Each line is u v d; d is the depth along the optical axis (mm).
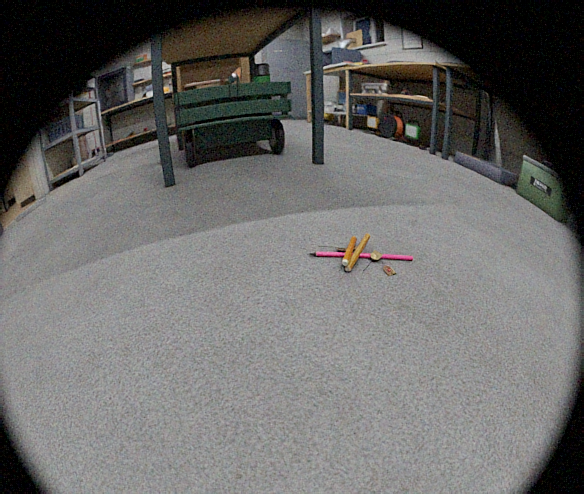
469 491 156
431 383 250
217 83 3168
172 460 200
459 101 1454
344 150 1236
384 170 912
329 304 345
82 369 269
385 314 329
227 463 201
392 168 955
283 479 191
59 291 399
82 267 457
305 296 358
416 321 317
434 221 552
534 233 585
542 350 258
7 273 510
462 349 279
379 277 386
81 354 287
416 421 221
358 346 293
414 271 398
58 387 245
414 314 327
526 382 228
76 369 268
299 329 315
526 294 352
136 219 616
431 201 663
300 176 799
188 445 212
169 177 804
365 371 268
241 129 1002
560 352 248
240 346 299
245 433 223
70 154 2126
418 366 268
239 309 343
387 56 1889
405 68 1359
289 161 988
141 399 245
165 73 2991
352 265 394
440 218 570
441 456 190
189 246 474
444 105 1272
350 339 301
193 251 459
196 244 478
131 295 375
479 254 447
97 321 334
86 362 278
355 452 206
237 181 783
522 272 405
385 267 398
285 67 3379
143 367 276
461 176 1035
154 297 368
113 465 187
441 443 199
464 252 449
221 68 1637
